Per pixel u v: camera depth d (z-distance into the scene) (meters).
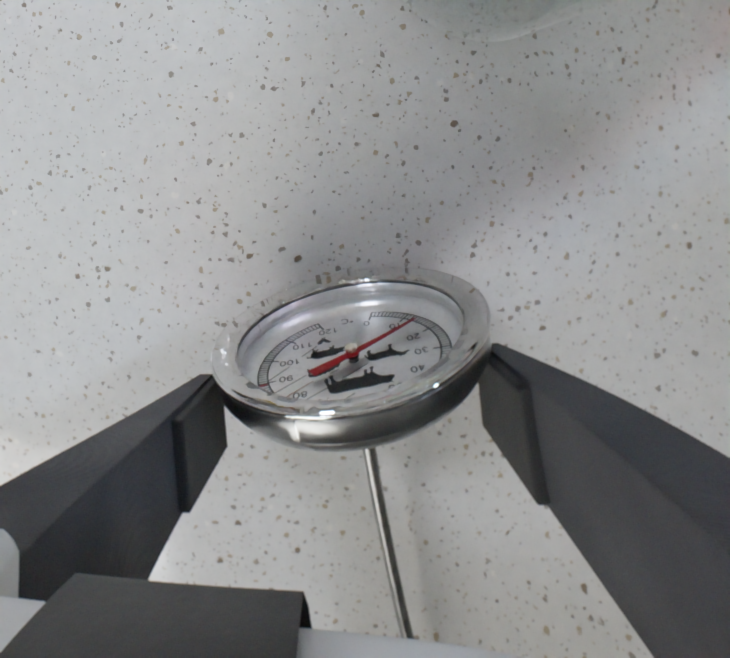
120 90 0.149
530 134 0.130
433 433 0.118
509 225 0.126
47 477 0.055
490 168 0.130
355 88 0.140
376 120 0.137
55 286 0.141
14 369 0.138
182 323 0.134
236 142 0.142
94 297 0.139
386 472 0.117
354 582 0.113
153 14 0.152
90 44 0.153
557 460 0.061
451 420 0.118
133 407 0.131
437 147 0.133
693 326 0.112
